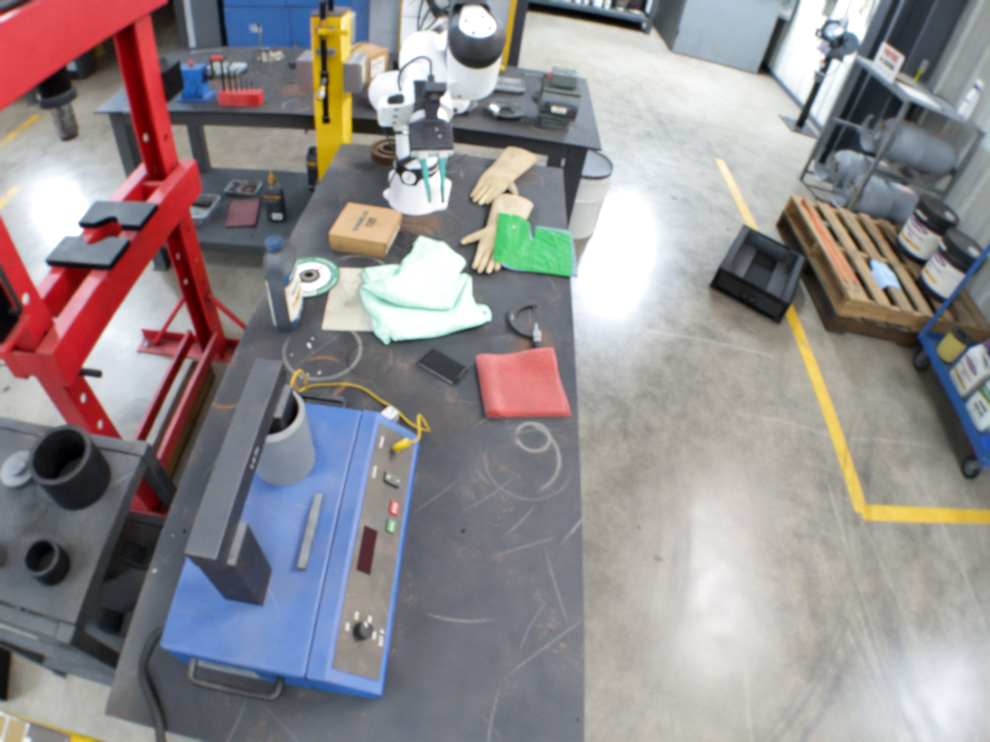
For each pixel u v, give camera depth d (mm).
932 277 2800
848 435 2416
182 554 883
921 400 2646
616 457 2196
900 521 2134
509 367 1230
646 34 6212
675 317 2771
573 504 1045
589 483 2107
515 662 848
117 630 1072
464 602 903
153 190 1590
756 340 2748
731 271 2844
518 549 976
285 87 2066
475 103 2041
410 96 913
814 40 5026
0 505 886
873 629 1806
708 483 2164
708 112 4719
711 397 2458
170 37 4796
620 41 5827
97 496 928
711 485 2160
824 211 3274
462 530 987
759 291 2801
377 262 1413
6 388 2014
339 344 1225
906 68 3288
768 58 6085
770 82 5823
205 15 3404
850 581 1933
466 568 942
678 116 4518
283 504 856
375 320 1266
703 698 1624
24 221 2730
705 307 2856
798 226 3300
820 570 1956
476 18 853
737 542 2007
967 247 2610
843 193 3673
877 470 2302
